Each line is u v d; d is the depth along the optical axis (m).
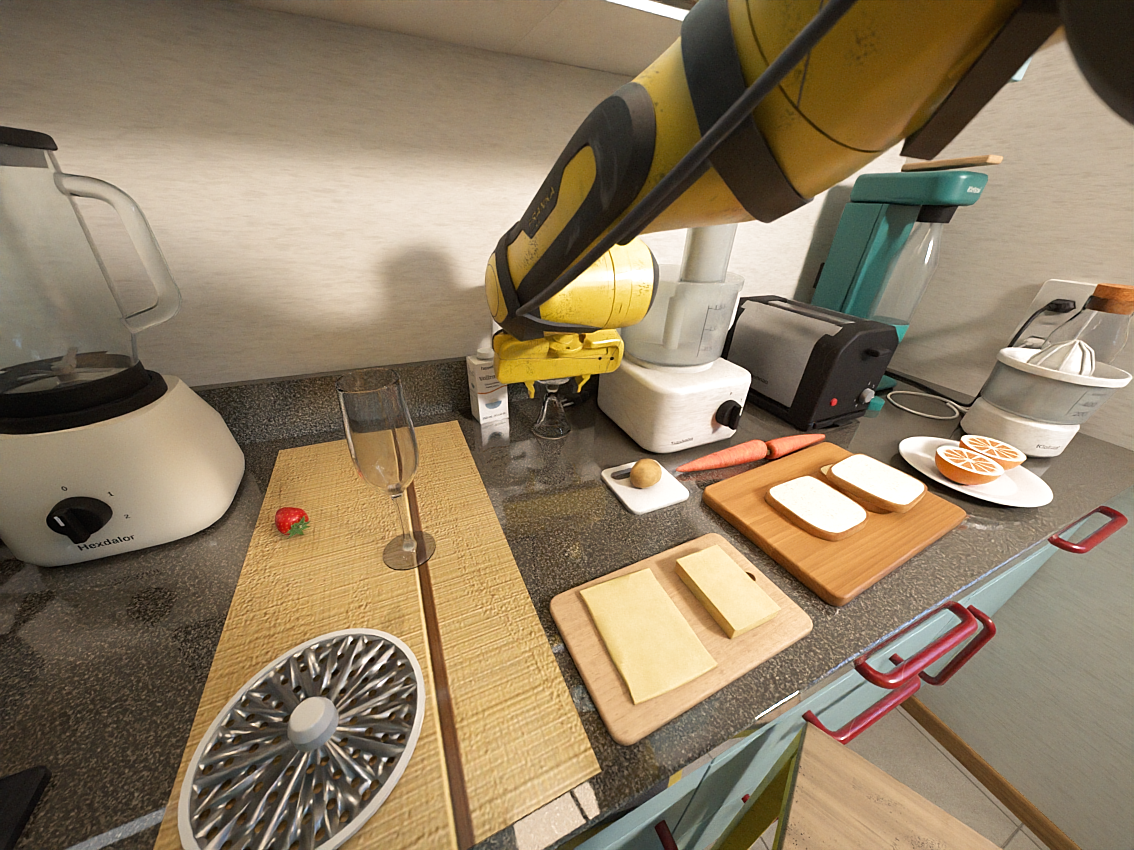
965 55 0.136
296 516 0.449
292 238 0.541
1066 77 0.711
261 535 0.462
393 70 0.502
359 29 0.473
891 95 0.149
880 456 0.668
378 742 0.287
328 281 0.582
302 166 0.510
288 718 0.305
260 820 0.251
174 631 0.363
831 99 0.156
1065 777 0.883
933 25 0.129
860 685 0.601
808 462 0.611
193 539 0.456
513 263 0.332
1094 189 0.706
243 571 0.418
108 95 0.421
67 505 0.374
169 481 0.422
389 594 0.401
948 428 0.764
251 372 0.598
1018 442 0.670
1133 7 0.066
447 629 0.371
